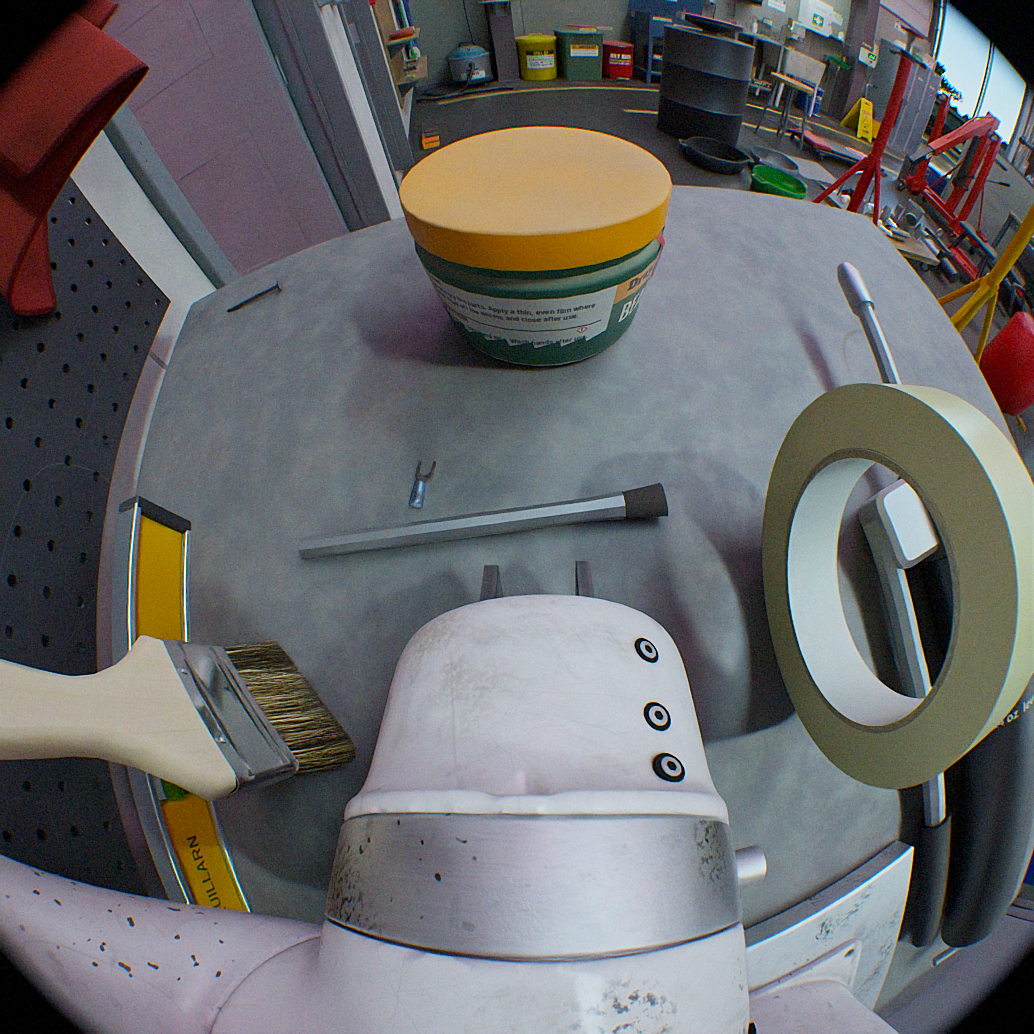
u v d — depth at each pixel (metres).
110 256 0.152
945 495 0.055
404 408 0.190
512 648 0.083
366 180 0.957
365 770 0.141
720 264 0.207
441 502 0.173
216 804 0.135
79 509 0.149
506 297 0.139
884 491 0.129
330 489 0.180
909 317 0.190
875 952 0.061
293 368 0.208
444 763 0.064
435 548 0.167
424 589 0.163
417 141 2.014
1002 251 1.182
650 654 0.084
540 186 0.120
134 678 0.069
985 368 0.990
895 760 0.065
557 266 0.123
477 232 0.113
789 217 0.226
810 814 0.116
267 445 0.193
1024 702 0.064
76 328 0.136
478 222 0.114
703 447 0.171
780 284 0.201
